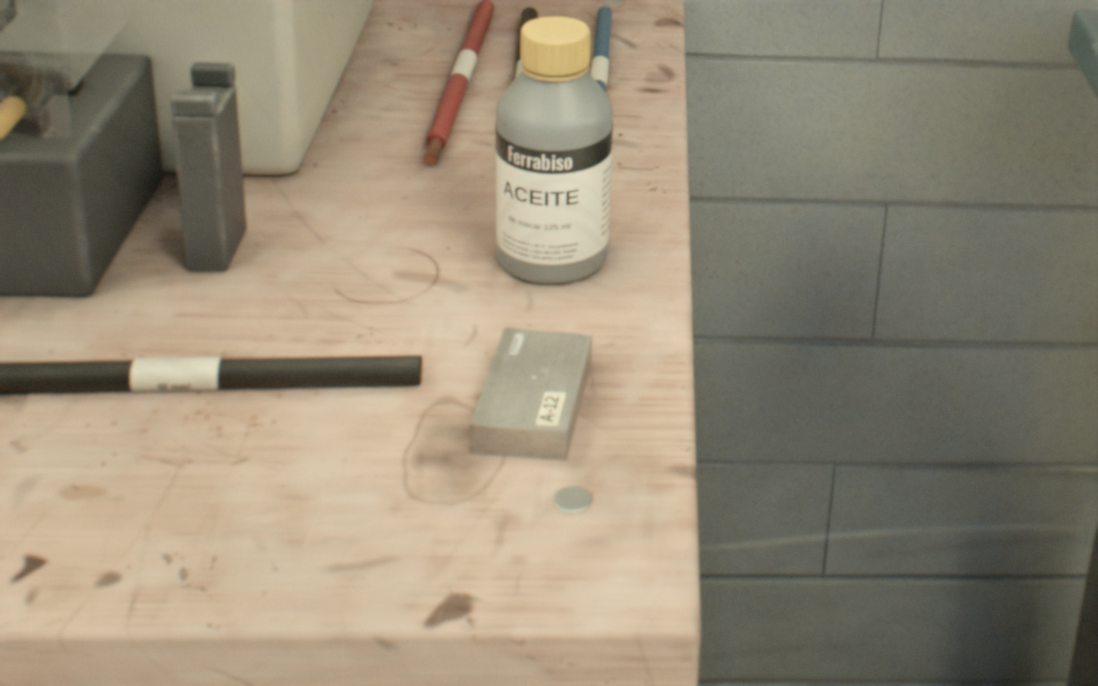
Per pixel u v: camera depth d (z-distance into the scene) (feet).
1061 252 4.192
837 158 4.024
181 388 2.154
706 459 4.373
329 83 2.949
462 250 2.557
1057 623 4.717
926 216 4.115
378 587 1.854
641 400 2.222
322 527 1.940
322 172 2.763
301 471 2.033
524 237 2.441
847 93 3.952
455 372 2.252
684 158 2.912
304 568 1.874
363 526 1.947
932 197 4.093
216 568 1.864
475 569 1.892
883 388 4.323
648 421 2.179
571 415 2.103
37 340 2.253
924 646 4.713
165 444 2.063
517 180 2.408
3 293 2.340
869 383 4.312
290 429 2.109
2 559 1.853
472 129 2.954
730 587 4.564
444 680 1.824
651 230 2.658
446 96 2.998
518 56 3.214
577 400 2.158
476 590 1.860
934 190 4.085
